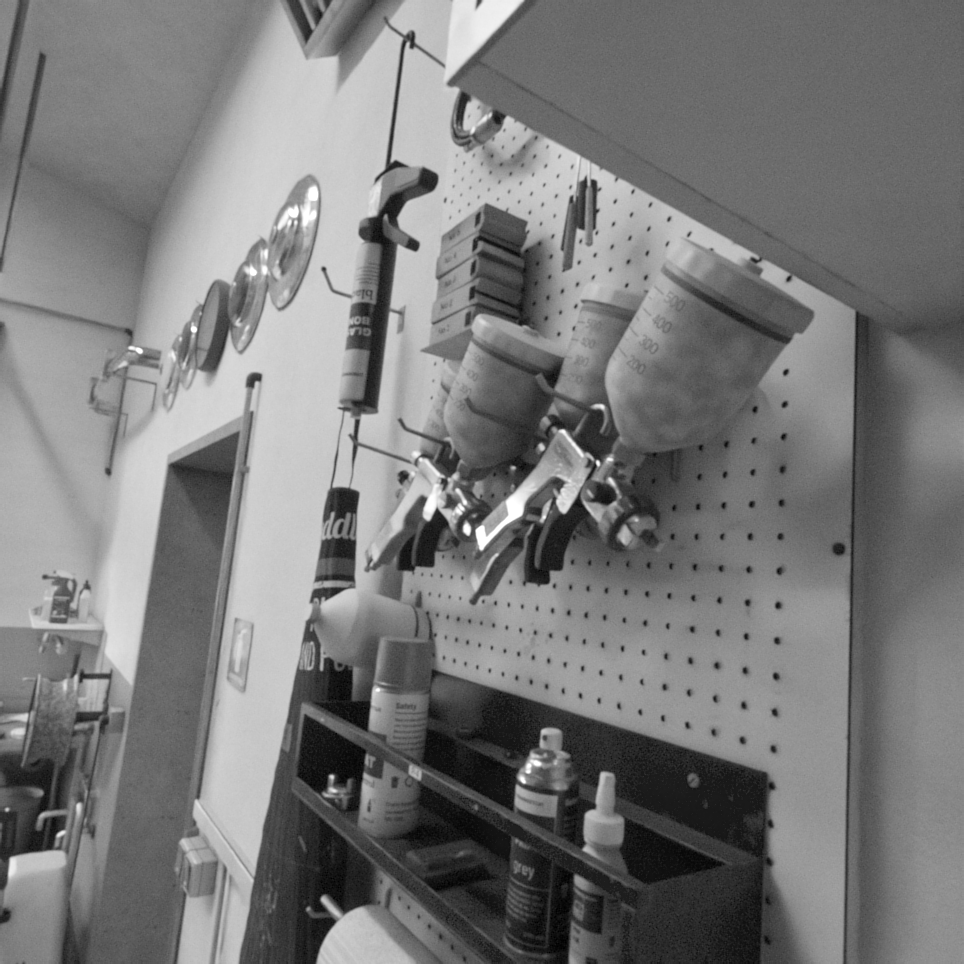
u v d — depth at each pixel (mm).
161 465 2961
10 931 2482
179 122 3636
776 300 404
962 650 420
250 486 1769
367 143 1432
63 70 3501
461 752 788
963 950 397
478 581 701
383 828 725
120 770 2624
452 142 1054
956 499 435
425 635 875
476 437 635
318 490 1363
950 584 430
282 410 1641
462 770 781
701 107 274
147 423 3514
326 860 888
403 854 690
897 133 278
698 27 236
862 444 481
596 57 253
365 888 973
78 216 4585
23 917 2507
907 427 465
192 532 2814
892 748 443
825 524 479
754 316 412
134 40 3168
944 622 430
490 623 786
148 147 3924
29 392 4370
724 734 519
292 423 1563
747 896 465
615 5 230
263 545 1604
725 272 405
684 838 502
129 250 4748
